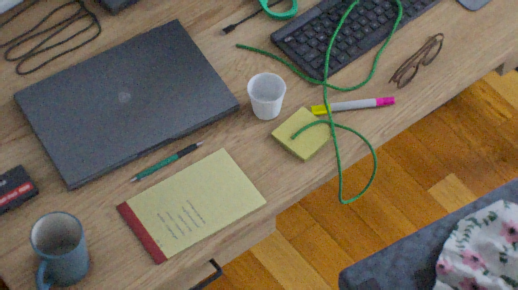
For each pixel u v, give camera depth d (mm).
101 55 2180
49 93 2134
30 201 2036
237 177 2056
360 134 2090
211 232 1997
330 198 2914
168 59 2174
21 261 1972
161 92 2134
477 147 2993
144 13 2262
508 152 2985
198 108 2114
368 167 2962
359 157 2105
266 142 2100
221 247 2000
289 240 2851
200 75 2154
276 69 2187
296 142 2088
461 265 2246
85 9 2264
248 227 2014
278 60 2199
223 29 2231
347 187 2931
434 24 2245
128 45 2192
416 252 2285
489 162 2969
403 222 2876
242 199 2032
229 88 2164
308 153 2075
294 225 2874
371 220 2880
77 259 1890
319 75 2164
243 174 2060
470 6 2264
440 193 2920
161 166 2066
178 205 2026
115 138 2080
